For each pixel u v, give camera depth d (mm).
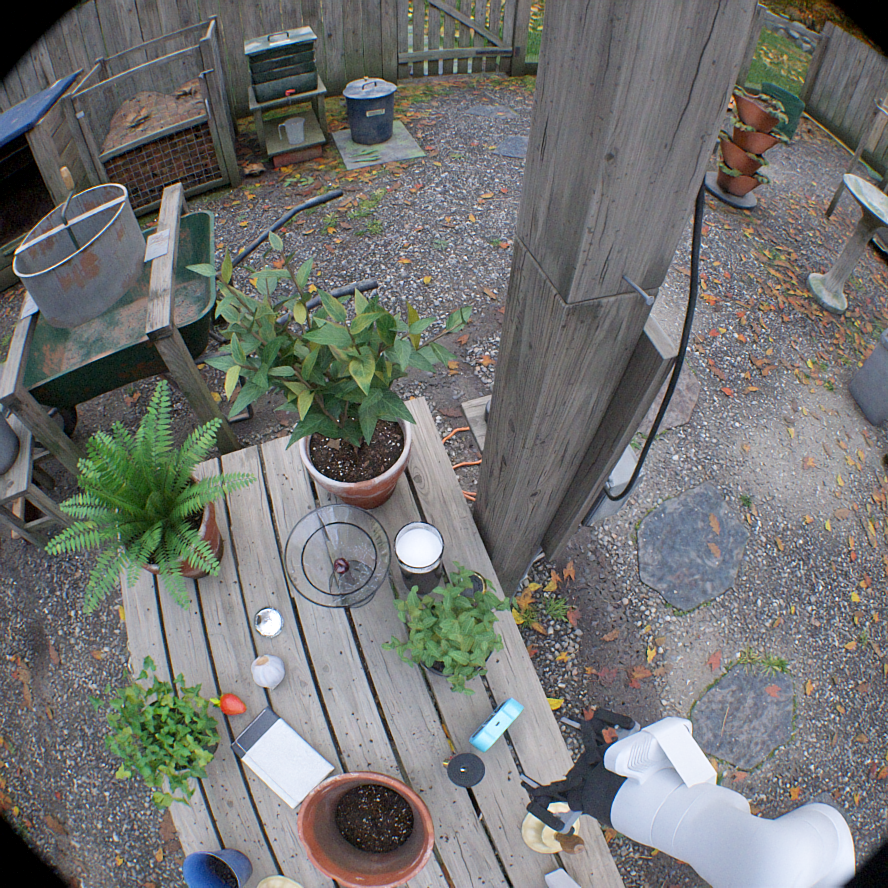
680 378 1989
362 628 716
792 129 3441
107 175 2164
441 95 3337
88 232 1303
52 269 990
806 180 3227
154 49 2339
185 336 1339
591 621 1510
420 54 3231
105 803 1090
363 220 2432
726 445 1847
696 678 1409
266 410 1846
